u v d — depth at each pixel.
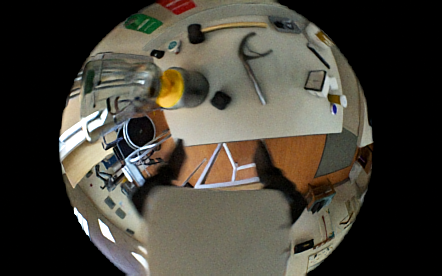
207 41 0.194
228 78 0.251
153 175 0.080
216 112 0.313
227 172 1.495
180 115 0.350
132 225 2.756
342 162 0.728
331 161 0.852
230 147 1.288
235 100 0.279
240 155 1.302
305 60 0.131
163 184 0.069
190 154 1.525
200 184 0.561
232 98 0.279
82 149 0.448
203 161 1.417
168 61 0.252
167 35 0.161
